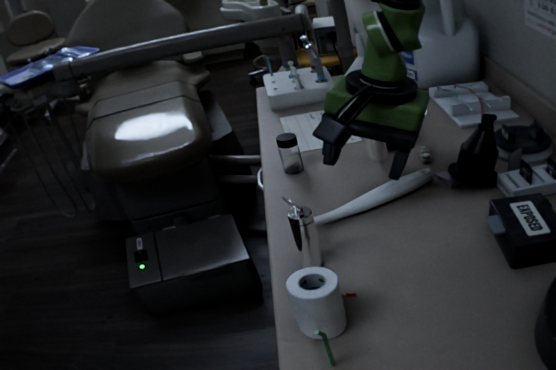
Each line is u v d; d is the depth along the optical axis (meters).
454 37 0.851
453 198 0.618
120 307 1.661
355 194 0.661
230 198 2.180
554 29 0.636
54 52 3.218
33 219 2.276
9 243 2.117
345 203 0.647
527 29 0.725
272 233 0.615
